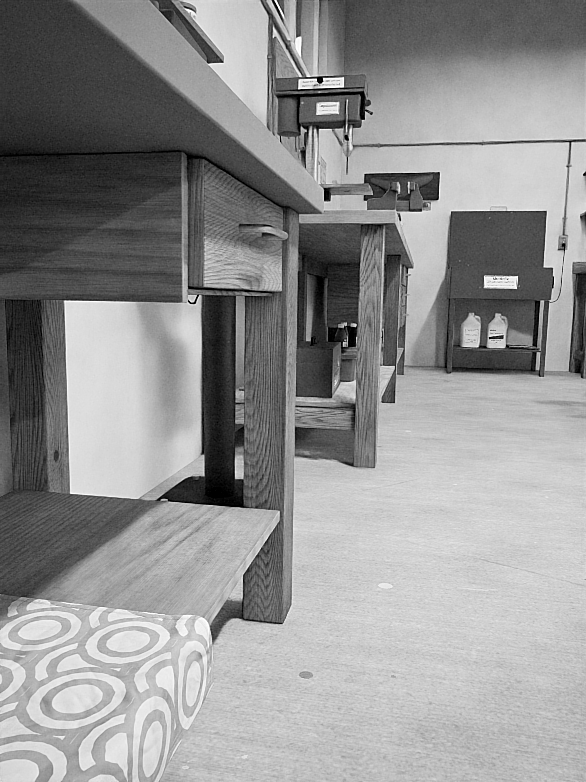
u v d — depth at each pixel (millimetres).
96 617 780
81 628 754
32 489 1284
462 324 5623
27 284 757
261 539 1057
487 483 2192
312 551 1575
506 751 887
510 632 1206
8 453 1332
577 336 5691
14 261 756
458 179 5815
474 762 864
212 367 1847
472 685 1038
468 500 2001
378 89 5845
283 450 1174
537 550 1608
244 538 1047
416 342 6076
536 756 878
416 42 5732
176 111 555
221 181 780
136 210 720
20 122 600
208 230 742
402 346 5305
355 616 1256
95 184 725
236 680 1039
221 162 763
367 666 1086
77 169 727
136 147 693
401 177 5823
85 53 425
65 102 535
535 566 1510
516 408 3752
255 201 935
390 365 3822
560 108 5581
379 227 2245
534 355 5773
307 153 2971
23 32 393
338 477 2232
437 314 6005
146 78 472
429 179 5836
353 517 1826
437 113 5776
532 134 5650
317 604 1303
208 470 1897
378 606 1299
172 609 805
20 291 760
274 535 1199
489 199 5788
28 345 1244
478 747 894
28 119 590
